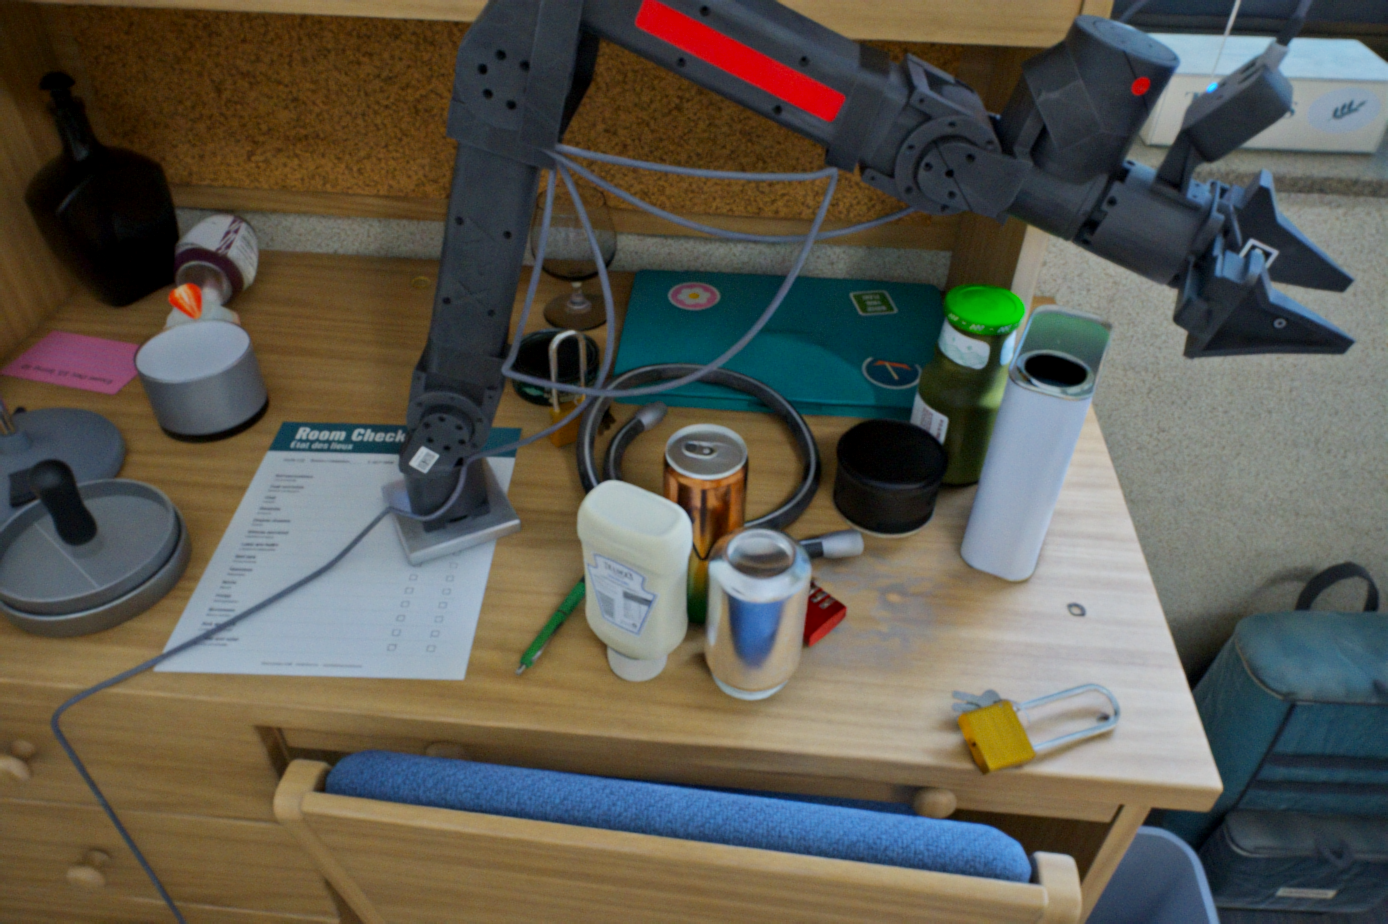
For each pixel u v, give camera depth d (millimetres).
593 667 716
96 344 1007
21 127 987
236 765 775
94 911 973
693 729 678
